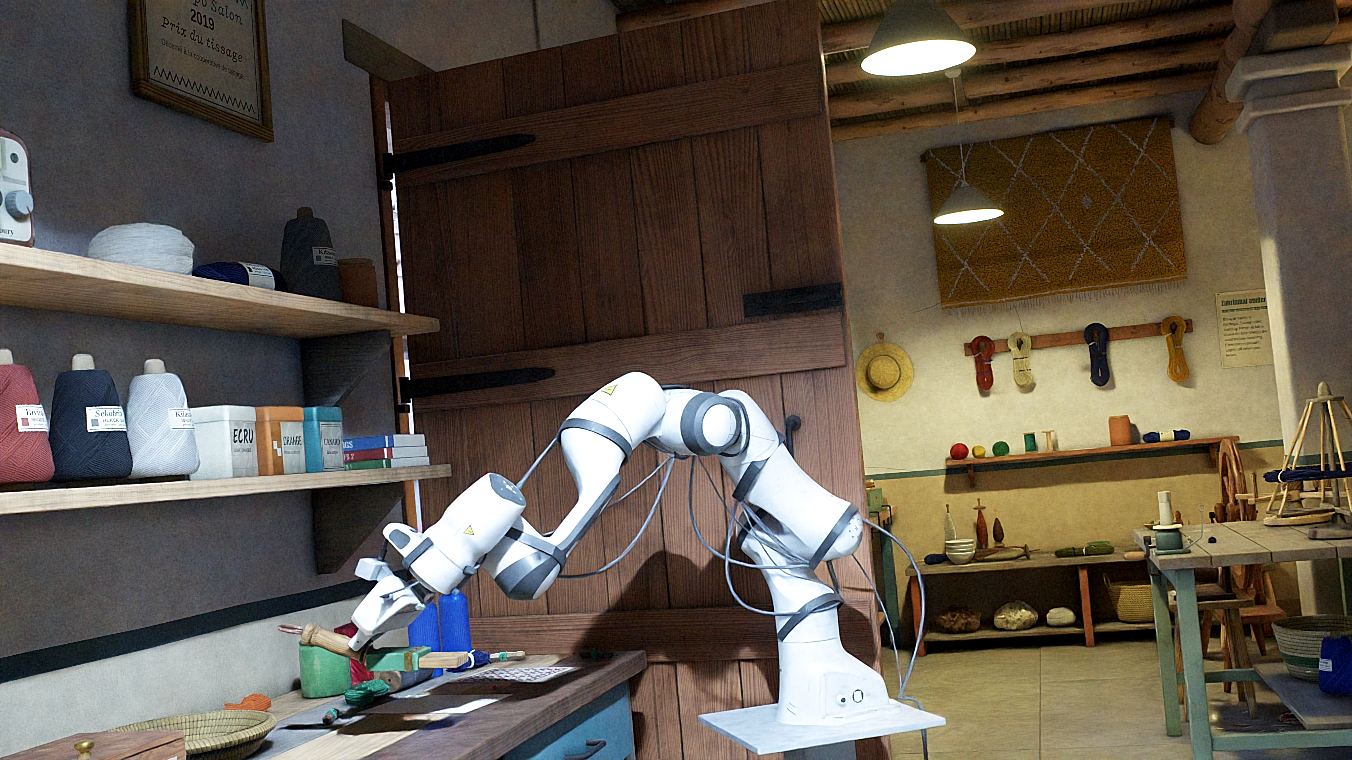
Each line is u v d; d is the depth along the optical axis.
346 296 2.637
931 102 6.588
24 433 1.688
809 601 2.342
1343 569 4.623
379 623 1.857
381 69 3.151
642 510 2.868
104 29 2.193
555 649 2.915
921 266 7.494
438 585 1.923
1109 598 7.175
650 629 2.840
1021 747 4.809
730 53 2.823
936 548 7.423
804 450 2.749
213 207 2.448
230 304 2.110
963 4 5.433
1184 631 3.801
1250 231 7.047
